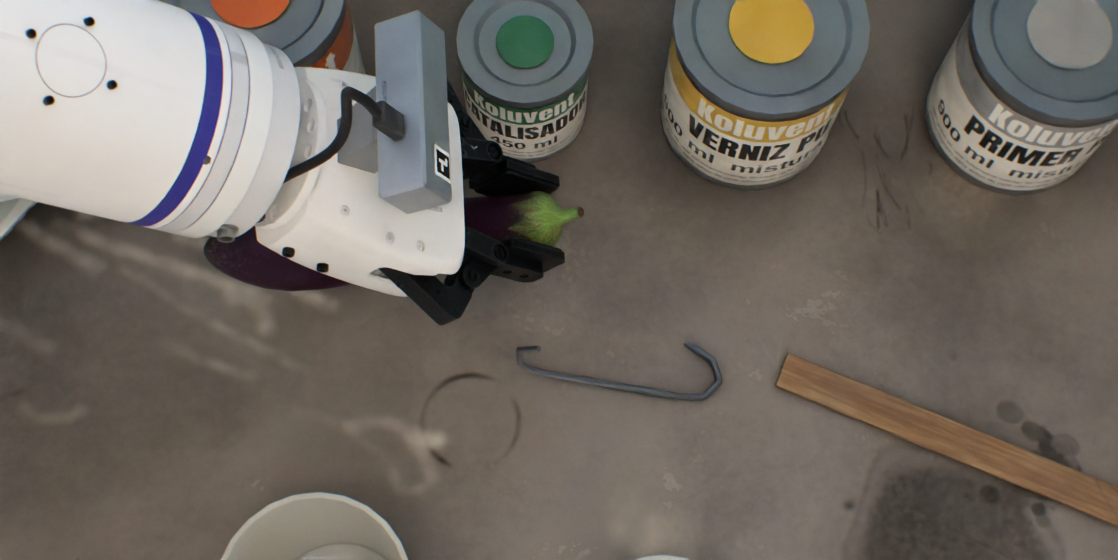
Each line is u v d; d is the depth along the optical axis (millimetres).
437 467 932
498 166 841
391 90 718
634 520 924
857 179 996
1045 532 926
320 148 726
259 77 696
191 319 959
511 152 979
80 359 950
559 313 964
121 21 656
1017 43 893
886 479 934
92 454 931
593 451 937
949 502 929
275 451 934
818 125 917
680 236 981
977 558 919
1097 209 992
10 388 943
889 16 1033
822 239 982
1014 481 930
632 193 990
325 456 933
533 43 916
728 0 899
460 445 937
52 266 968
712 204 989
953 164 991
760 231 983
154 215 692
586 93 966
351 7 1029
